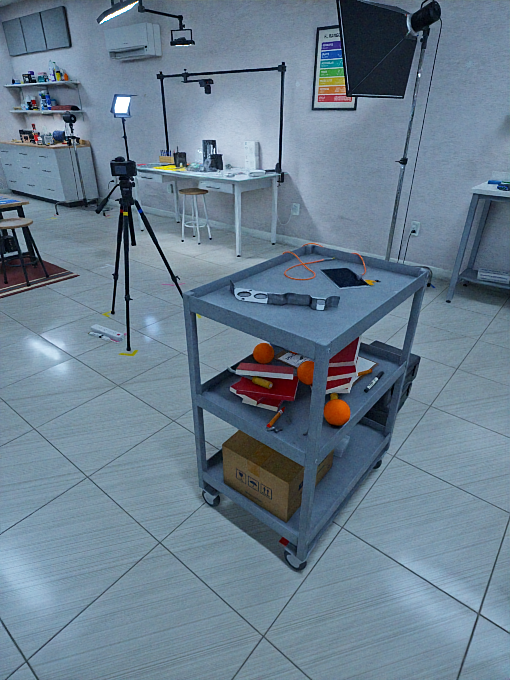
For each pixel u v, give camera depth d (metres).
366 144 3.649
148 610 1.211
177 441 1.836
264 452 1.288
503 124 2.980
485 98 2.989
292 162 4.183
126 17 4.849
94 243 4.591
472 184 3.247
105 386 2.200
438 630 1.170
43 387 2.188
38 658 1.103
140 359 2.442
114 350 2.533
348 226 4.058
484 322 2.906
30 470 1.681
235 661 1.100
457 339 2.683
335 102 3.674
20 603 1.227
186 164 4.544
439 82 3.130
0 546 1.387
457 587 1.276
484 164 3.146
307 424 1.179
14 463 1.714
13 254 3.644
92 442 1.826
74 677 1.067
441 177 3.368
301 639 1.147
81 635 1.152
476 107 3.043
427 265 3.711
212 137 4.713
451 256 3.551
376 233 3.902
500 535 1.436
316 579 1.295
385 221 3.803
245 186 4.021
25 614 1.200
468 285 3.531
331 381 1.284
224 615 1.201
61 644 1.133
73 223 5.408
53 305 3.116
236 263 4.011
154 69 4.879
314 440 0.992
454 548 1.391
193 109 4.734
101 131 5.959
